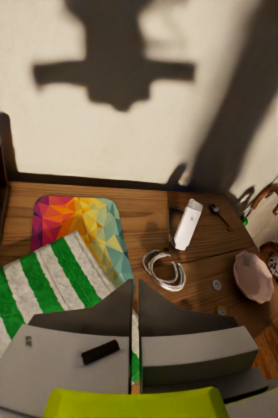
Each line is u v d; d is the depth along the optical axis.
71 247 0.252
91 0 0.176
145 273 0.284
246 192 0.666
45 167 0.325
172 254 0.330
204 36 0.254
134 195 0.393
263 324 0.291
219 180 0.549
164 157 0.413
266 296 0.322
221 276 0.338
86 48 0.218
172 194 0.448
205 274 0.327
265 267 0.370
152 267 0.277
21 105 0.234
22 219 0.249
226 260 0.372
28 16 0.160
